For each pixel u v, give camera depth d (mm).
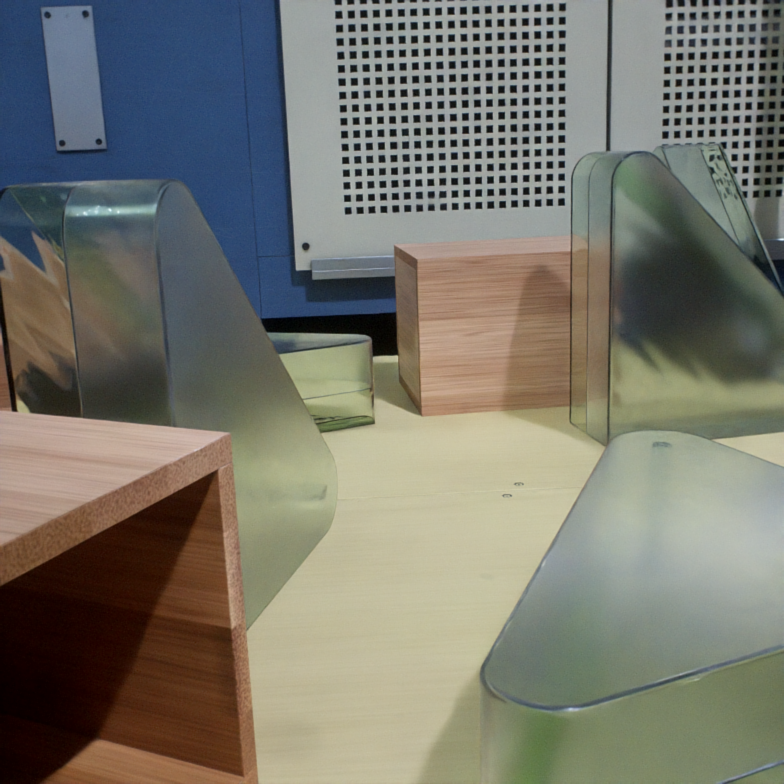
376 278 1283
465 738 429
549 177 2051
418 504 712
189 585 378
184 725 397
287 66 1200
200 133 1230
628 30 1208
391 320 1556
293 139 1221
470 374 939
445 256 918
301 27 1190
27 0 1185
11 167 1230
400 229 1253
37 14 1189
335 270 1255
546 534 649
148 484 323
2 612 426
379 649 509
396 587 579
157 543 380
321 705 459
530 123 1229
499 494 726
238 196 1251
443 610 548
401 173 1237
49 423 388
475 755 417
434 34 1199
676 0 1202
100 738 419
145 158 1234
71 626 410
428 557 620
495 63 1210
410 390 1004
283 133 1235
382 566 609
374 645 513
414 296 936
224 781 388
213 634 379
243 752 388
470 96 1218
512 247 974
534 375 948
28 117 1217
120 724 412
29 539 276
